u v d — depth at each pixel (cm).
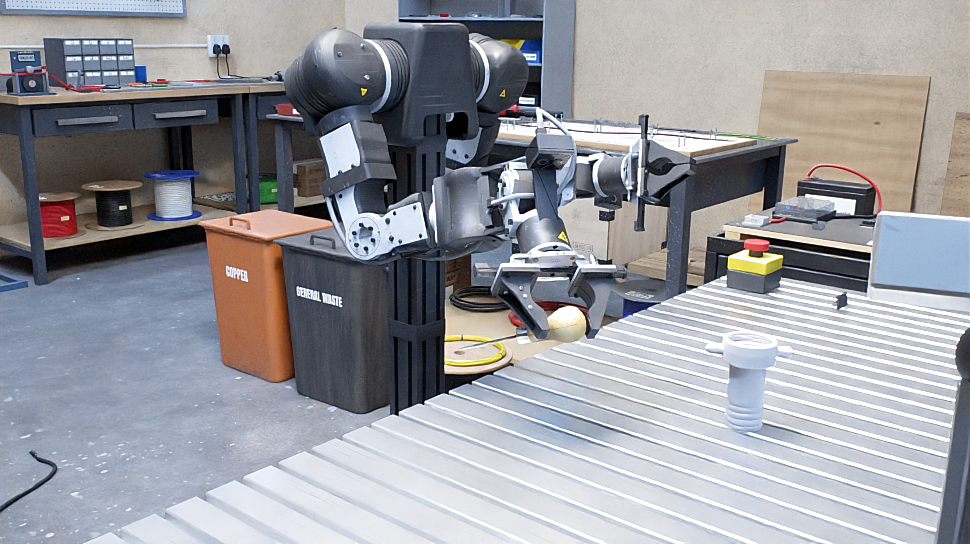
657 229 511.8
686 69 513.2
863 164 458.4
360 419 306.0
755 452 97.5
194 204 567.9
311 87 119.1
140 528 81.0
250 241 323.9
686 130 329.0
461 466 93.4
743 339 104.1
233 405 315.6
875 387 115.8
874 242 33.1
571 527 82.3
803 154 476.3
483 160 152.6
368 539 80.0
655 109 529.5
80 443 285.5
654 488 89.5
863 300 153.3
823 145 469.6
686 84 514.8
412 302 139.0
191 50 580.3
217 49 586.2
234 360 347.1
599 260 477.9
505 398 110.6
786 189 483.5
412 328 139.8
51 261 500.5
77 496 253.7
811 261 172.1
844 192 203.0
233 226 333.0
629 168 137.6
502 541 79.9
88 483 260.9
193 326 397.0
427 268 138.9
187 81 550.1
